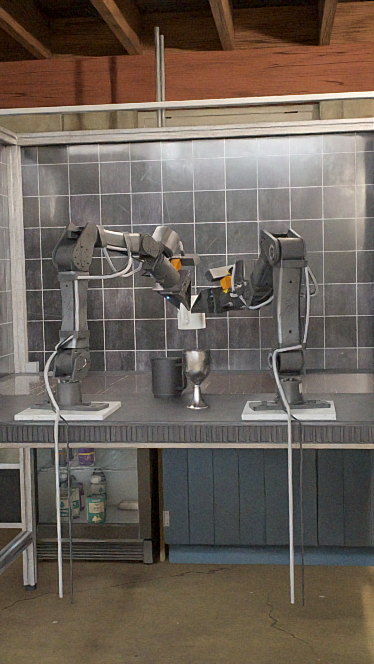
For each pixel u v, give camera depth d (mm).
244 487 3473
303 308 3166
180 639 2850
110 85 4000
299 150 3129
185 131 3144
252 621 2981
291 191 3142
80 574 3481
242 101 2729
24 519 3300
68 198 3245
